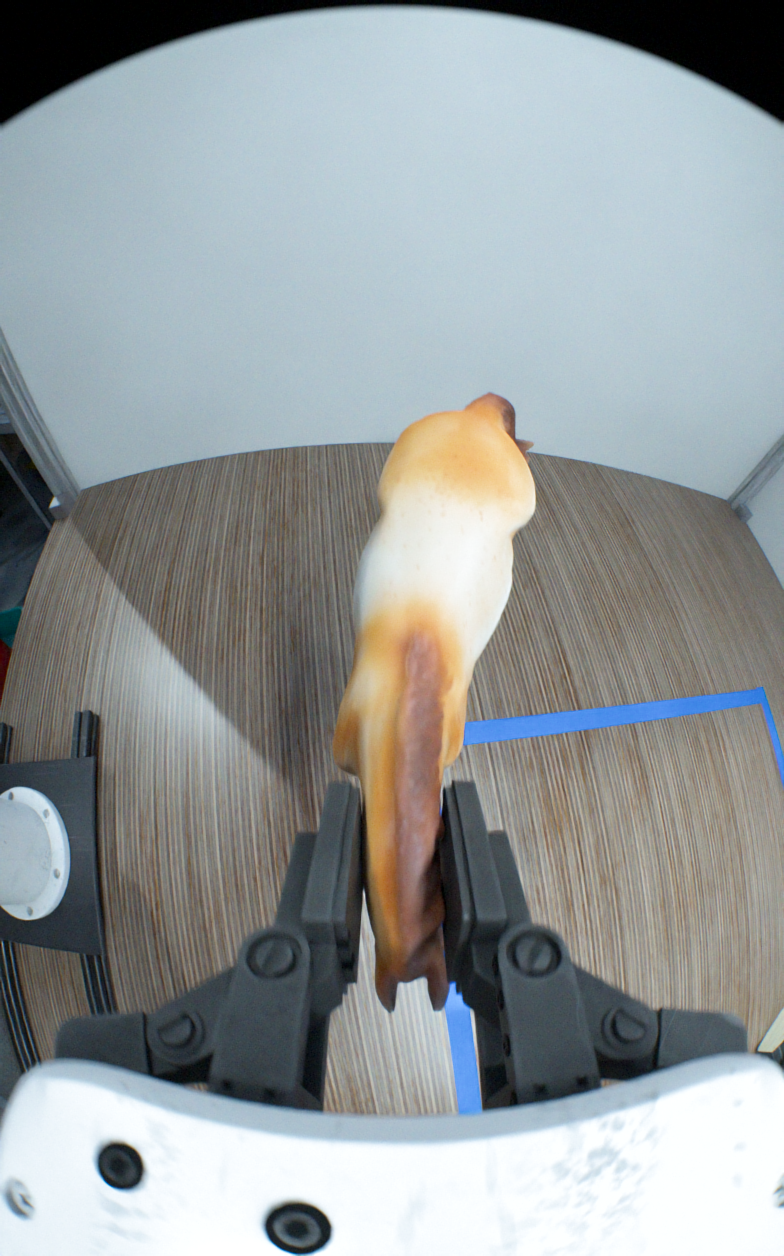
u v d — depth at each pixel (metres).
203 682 0.365
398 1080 0.263
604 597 0.451
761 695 0.440
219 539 0.423
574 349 0.357
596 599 0.448
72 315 0.200
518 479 0.105
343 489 0.465
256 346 0.330
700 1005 0.296
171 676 0.364
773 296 0.168
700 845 0.359
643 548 0.496
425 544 0.106
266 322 0.302
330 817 0.082
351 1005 0.286
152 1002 0.262
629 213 0.148
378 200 0.174
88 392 0.306
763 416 0.384
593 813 0.361
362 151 0.113
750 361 0.293
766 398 0.347
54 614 0.372
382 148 0.111
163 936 0.286
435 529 0.105
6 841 0.207
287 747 0.354
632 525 0.511
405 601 0.109
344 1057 0.268
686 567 0.499
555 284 0.268
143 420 0.379
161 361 0.309
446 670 0.103
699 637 0.455
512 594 0.434
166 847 0.313
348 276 0.263
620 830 0.358
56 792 0.288
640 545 0.497
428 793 0.087
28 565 1.346
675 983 0.306
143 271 0.191
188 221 0.153
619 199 0.133
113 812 0.315
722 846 0.361
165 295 0.230
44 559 0.397
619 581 0.464
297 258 0.232
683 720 0.408
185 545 0.417
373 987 0.293
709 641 0.455
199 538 0.421
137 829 0.314
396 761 0.091
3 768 0.285
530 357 0.376
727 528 0.568
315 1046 0.059
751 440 0.444
